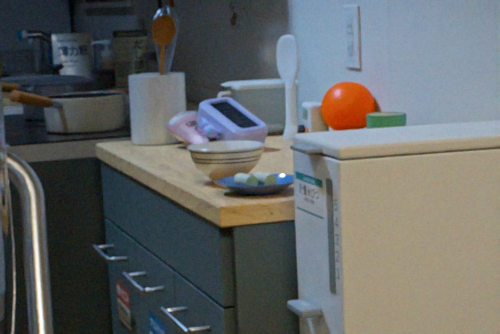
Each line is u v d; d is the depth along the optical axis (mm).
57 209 2531
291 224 1725
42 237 1273
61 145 2509
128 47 3620
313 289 1619
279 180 1820
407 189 1530
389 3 2192
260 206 1696
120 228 2365
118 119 2669
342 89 2254
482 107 1920
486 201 1580
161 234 2026
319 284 1596
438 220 1556
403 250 1544
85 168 2539
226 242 1709
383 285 1542
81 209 2552
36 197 1285
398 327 1562
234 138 2224
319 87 2556
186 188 1839
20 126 2827
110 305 2618
